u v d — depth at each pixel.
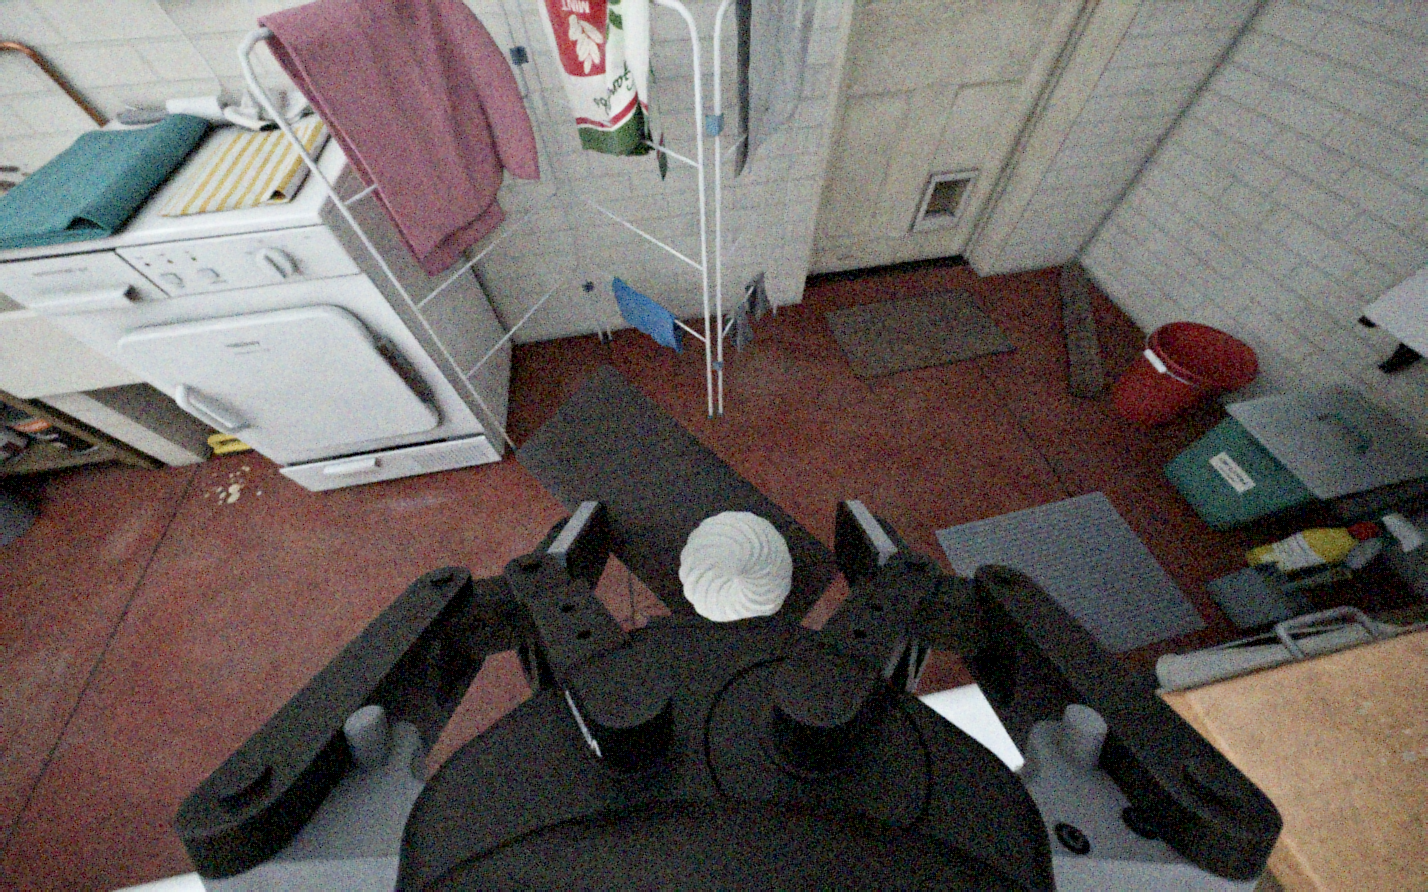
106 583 1.302
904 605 0.085
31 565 1.335
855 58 1.387
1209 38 1.393
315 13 0.712
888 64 1.417
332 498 1.447
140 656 1.193
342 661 0.079
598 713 0.060
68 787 1.039
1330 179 1.273
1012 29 1.406
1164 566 1.296
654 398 1.662
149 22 0.952
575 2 0.874
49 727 1.106
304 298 0.940
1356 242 1.247
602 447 0.170
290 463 1.352
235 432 1.104
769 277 1.802
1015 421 1.586
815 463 1.500
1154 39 1.365
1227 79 1.449
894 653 0.074
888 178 1.732
